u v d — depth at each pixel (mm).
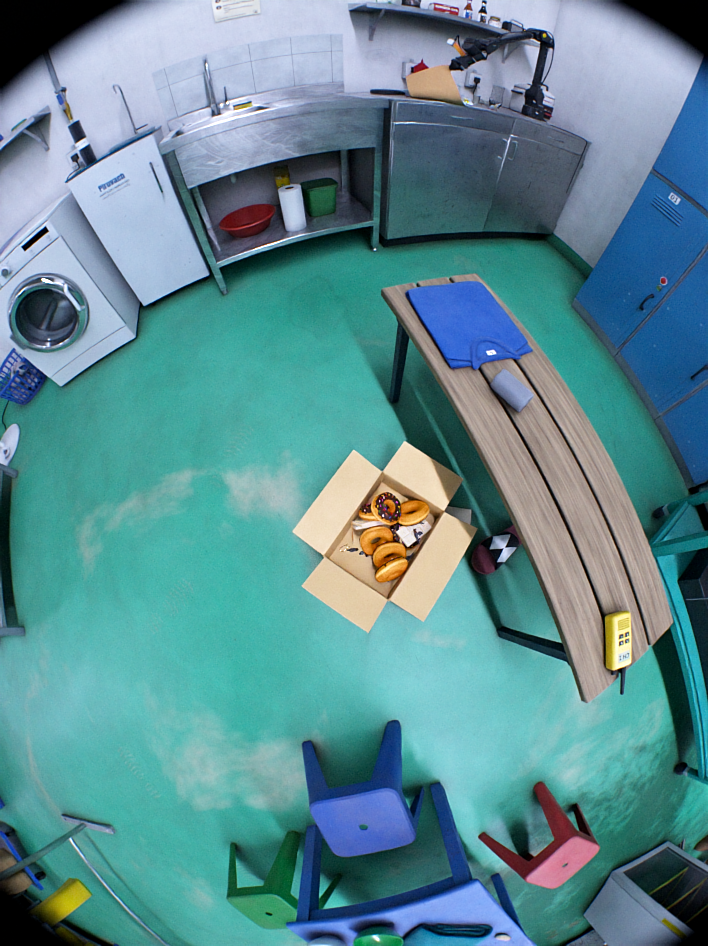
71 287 747
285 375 1145
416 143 820
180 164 599
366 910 280
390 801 503
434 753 765
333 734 784
